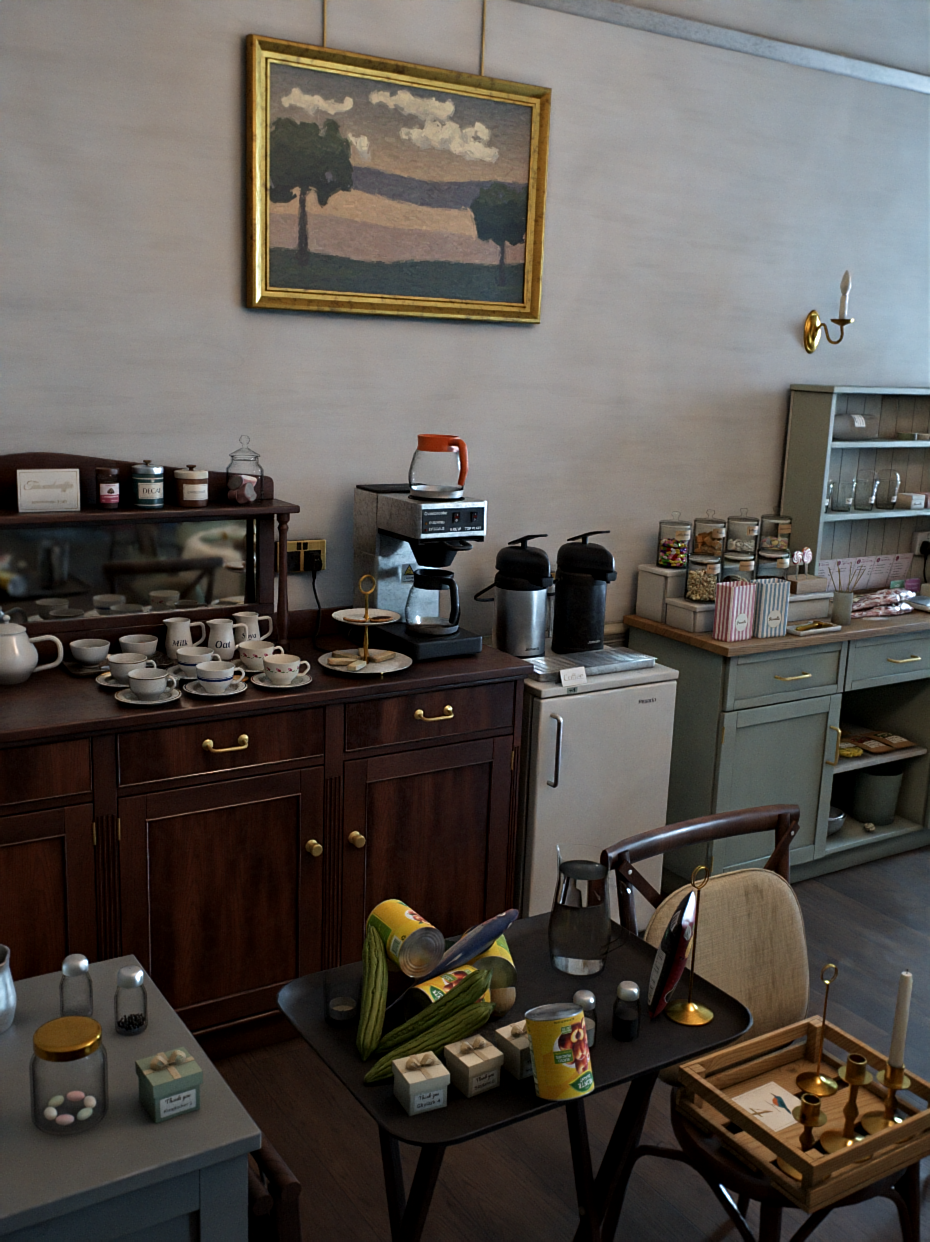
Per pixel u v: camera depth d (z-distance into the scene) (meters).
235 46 2.999
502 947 1.819
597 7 3.505
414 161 3.291
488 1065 1.572
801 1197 1.847
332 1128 2.723
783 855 2.303
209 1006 2.886
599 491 3.895
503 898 3.309
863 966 3.554
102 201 2.906
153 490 2.945
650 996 1.762
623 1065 1.651
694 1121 2.043
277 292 3.156
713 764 3.733
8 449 2.906
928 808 4.359
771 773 3.863
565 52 3.501
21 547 2.911
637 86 3.657
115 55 2.855
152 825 2.720
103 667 2.927
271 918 2.936
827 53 3.994
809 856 4.040
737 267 4.013
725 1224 2.469
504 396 3.628
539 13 3.430
